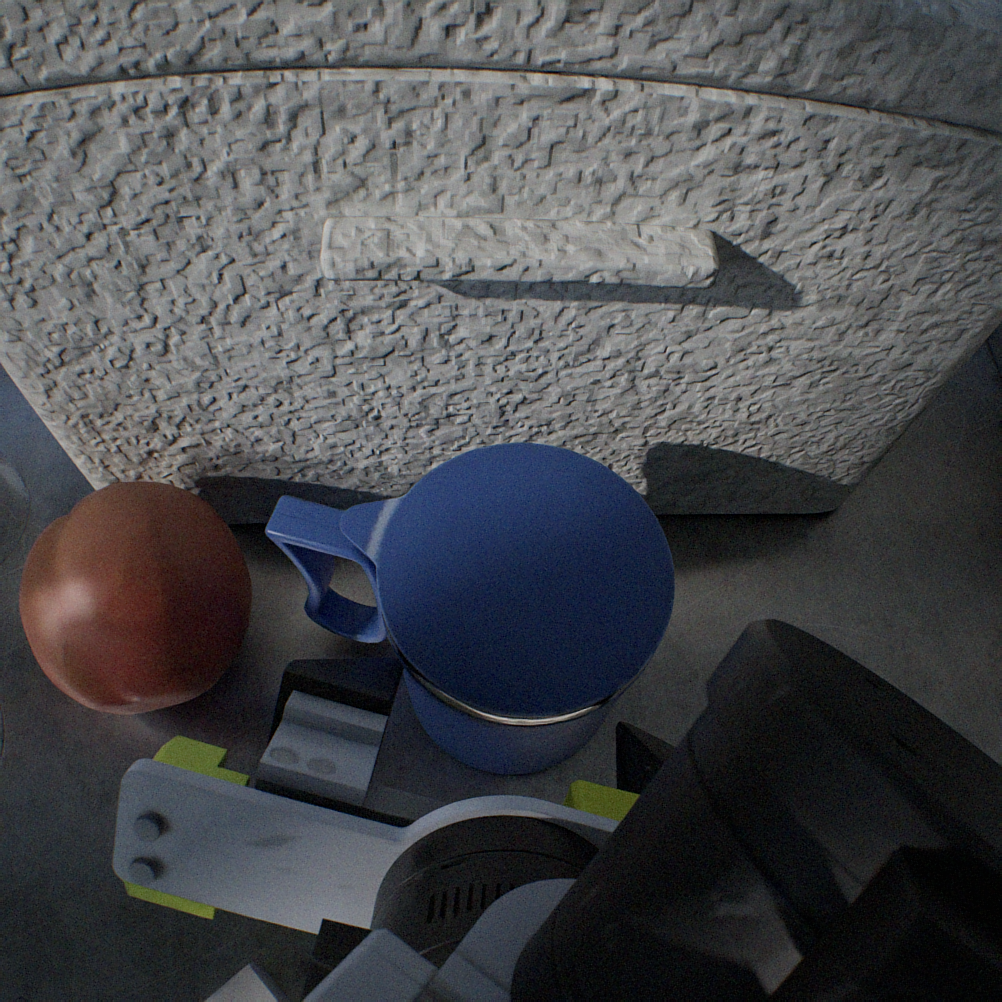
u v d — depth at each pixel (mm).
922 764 66
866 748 60
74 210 175
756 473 341
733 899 65
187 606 259
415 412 276
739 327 252
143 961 271
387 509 242
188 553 262
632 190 197
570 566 243
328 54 152
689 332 252
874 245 222
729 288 235
